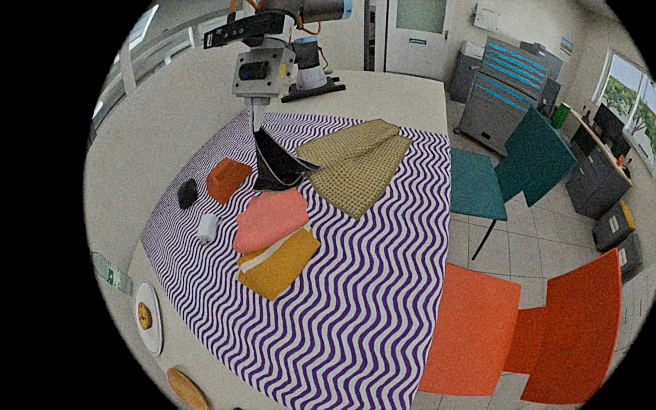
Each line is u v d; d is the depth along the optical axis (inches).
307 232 10.06
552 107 42.92
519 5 40.57
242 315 6.71
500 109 49.78
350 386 5.14
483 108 54.68
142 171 7.96
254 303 7.33
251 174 13.37
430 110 21.23
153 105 7.24
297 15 6.82
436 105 22.45
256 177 13.18
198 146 16.86
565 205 48.15
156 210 9.79
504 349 12.31
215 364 3.95
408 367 5.82
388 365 5.99
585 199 40.52
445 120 19.79
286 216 9.85
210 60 13.05
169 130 11.14
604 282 5.56
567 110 42.95
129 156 5.39
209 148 16.21
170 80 8.31
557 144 16.34
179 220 9.73
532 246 38.72
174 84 9.24
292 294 8.04
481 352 12.70
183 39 107.94
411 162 14.65
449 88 102.79
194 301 6.19
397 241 10.36
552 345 7.48
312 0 7.60
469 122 62.57
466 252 38.85
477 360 12.12
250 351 5.44
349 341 6.77
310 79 22.12
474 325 15.01
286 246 9.08
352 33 48.74
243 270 7.60
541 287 30.84
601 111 34.10
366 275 9.04
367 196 12.21
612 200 31.27
